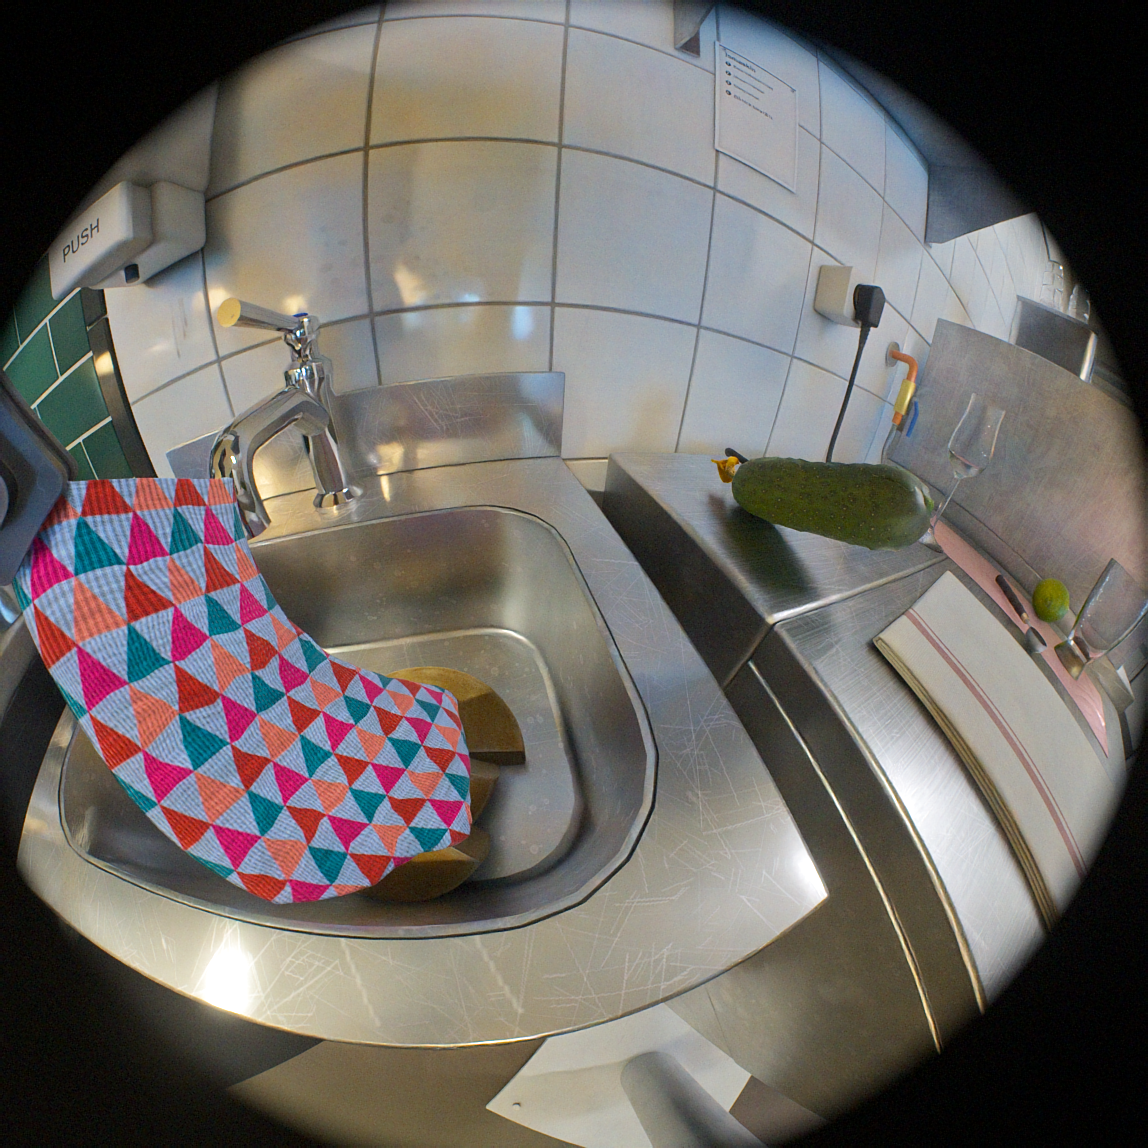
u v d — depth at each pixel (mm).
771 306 236
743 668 159
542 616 252
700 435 334
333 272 152
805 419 343
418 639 280
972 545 254
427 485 248
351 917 64
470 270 184
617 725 134
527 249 181
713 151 118
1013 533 201
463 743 153
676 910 62
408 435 251
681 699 117
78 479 123
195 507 66
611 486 298
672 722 110
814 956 74
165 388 142
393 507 221
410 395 229
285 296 149
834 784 97
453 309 202
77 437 101
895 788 70
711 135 105
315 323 142
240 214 83
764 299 231
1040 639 97
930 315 226
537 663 269
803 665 119
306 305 161
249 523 109
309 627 244
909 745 81
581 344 246
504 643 284
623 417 303
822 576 164
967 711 77
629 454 289
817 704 110
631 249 191
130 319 82
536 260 189
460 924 60
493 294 202
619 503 288
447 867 115
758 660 147
